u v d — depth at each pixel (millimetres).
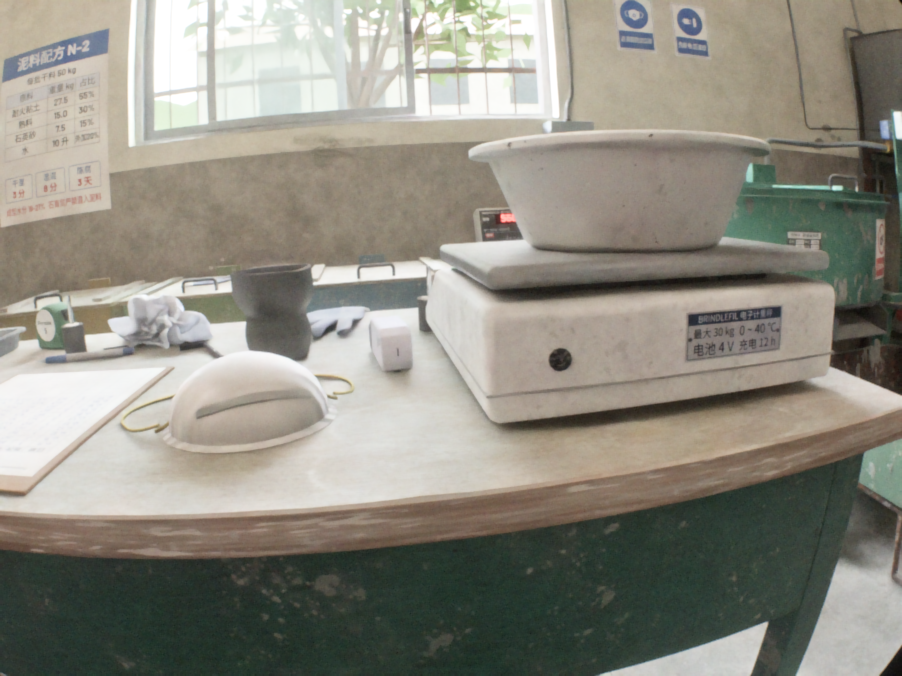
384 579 361
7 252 2185
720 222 431
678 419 407
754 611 421
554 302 391
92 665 347
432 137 2376
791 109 2576
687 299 400
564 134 383
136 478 349
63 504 307
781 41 2501
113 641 345
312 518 314
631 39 2403
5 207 2144
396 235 2432
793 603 429
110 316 1734
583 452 367
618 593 391
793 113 2582
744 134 2564
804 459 359
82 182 2191
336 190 2363
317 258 2404
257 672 364
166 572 340
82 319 1719
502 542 367
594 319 390
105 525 298
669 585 397
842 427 360
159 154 2227
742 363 414
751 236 1652
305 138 2305
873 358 1658
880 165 2721
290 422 414
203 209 2298
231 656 358
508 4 2500
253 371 420
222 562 344
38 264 2222
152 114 2303
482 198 2453
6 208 2145
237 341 743
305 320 640
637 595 394
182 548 307
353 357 635
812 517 410
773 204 1593
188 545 307
